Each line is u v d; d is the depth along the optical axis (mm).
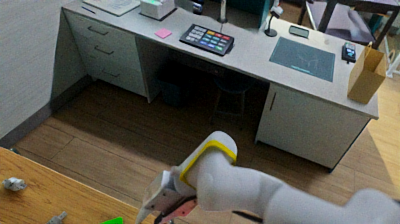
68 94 1891
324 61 1650
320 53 1712
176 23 1692
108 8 1663
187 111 2024
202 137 1871
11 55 1431
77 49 1848
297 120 1565
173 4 1791
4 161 760
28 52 1516
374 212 319
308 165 1845
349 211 322
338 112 1419
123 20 1616
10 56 1427
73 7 1630
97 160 1618
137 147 1728
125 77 1872
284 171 1778
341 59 1703
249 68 1473
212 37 1588
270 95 1507
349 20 2356
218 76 1568
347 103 1391
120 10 1669
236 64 1480
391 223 313
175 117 1962
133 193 1509
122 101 1990
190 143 1818
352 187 1774
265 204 470
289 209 343
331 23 2249
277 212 347
